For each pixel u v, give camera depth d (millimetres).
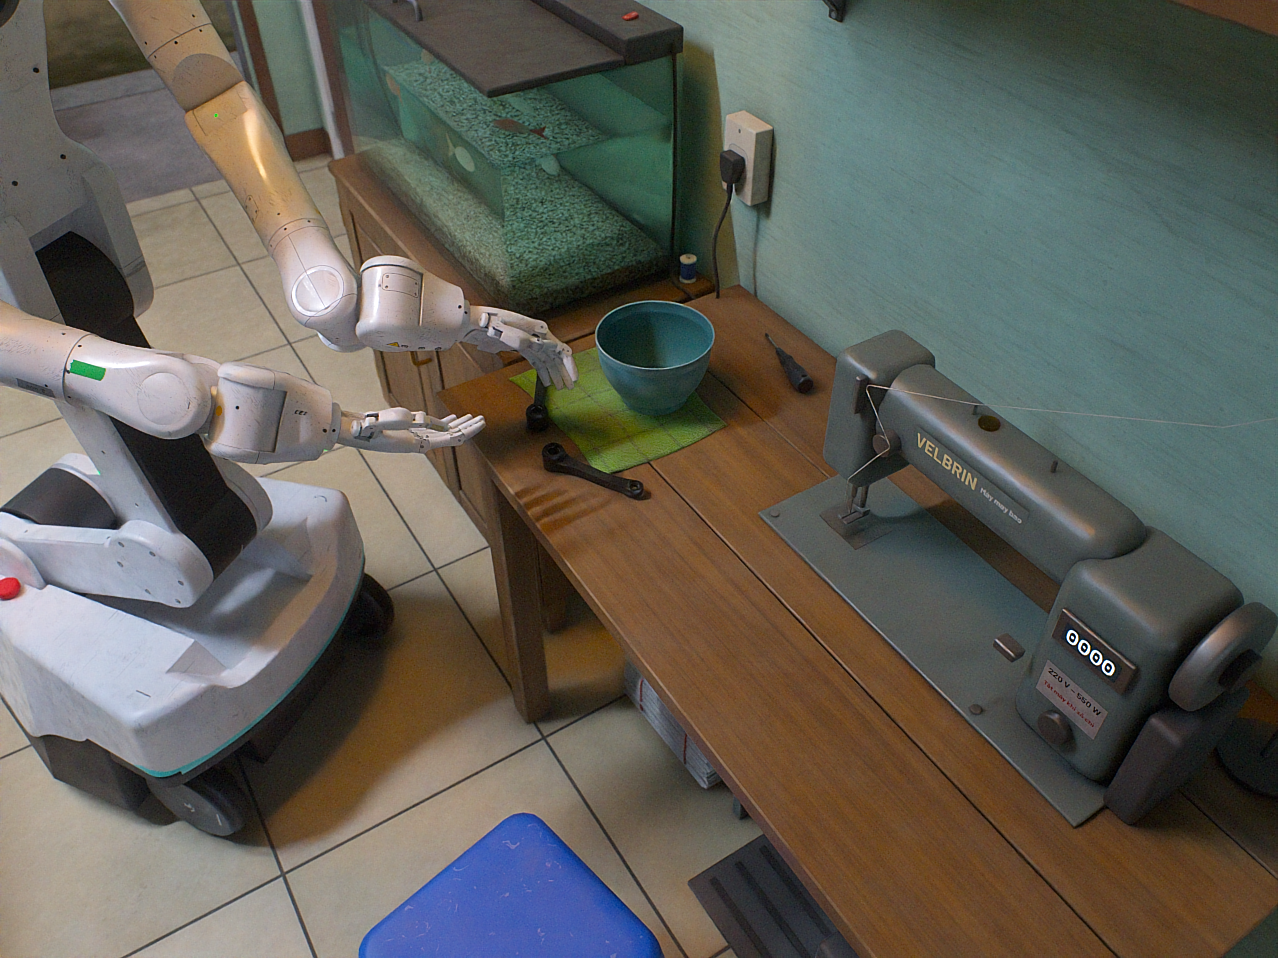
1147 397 1090
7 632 1636
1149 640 851
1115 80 986
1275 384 961
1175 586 875
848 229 1408
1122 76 978
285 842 1765
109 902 1687
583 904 1231
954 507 1290
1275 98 866
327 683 2010
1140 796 935
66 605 1667
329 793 1834
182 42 1252
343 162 2088
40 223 1238
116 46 4220
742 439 1385
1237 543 1060
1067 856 948
